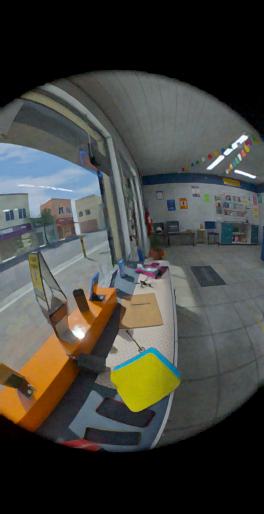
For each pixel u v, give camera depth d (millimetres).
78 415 118
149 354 351
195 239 3551
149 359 329
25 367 207
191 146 1365
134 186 2598
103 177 1158
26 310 1527
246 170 1207
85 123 588
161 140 1388
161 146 1619
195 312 1090
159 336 430
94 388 240
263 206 1664
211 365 463
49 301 1774
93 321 454
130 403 170
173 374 242
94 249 5355
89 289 2031
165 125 897
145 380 249
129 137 1357
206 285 1475
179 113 504
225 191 2616
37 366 228
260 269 1210
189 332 876
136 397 191
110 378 277
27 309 1554
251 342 374
